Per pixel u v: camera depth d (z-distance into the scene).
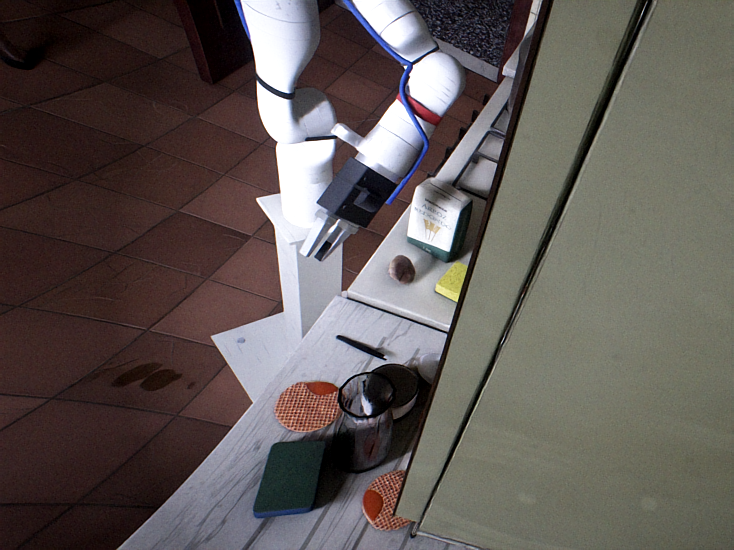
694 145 0.127
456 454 0.281
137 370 1.621
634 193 0.140
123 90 2.098
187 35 2.104
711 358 0.188
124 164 1.942
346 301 1.036
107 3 2.291
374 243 2.122
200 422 1.598
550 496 0.304
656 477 0.266
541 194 0.150
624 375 0.205
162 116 2.091
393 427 0.943
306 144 1.149
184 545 0.775
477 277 0.180
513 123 0.134
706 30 0.108
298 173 1.155
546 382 0.217
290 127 1.050
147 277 1.763
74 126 1.966
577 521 0.326
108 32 2.217
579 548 0.363
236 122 2.189
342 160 2.282
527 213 0.156
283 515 0.821
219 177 2.032
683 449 0.241
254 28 0.927
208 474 0.819
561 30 0.116
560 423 0.240
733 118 0.121
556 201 0.151
